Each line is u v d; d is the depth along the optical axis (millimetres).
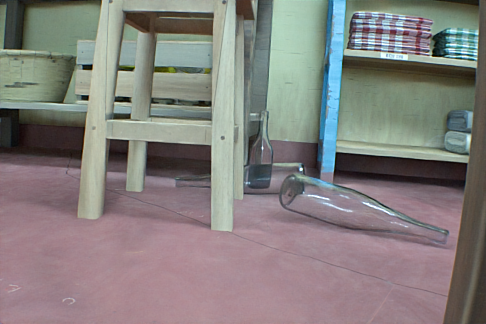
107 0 748
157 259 597
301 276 569
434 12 1604
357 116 1692
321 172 1372
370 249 703
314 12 1662
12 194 912
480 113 245
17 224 697
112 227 732
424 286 549
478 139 247
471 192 252
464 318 243
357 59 1386
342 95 1689
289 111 1722
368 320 448
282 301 488
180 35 1736
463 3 1572
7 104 1275
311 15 1665
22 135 1876
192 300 475
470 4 1569
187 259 606
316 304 485
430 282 563
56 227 703
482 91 243
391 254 681
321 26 1666
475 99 253
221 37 743
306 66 1692
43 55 1350
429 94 1646
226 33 743
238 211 917
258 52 1610
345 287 538
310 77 1695
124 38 1766
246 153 1159
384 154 1341
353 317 455
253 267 593
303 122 1720
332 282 553
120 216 808
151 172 1360
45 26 1801
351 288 536
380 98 1672
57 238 647
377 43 1349
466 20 1591
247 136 1151
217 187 759
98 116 762
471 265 242
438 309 478
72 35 1791
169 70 1365
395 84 1658
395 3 1619
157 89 1276
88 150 766
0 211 766
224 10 740
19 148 1766
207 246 671
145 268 559
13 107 1274
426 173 1685
